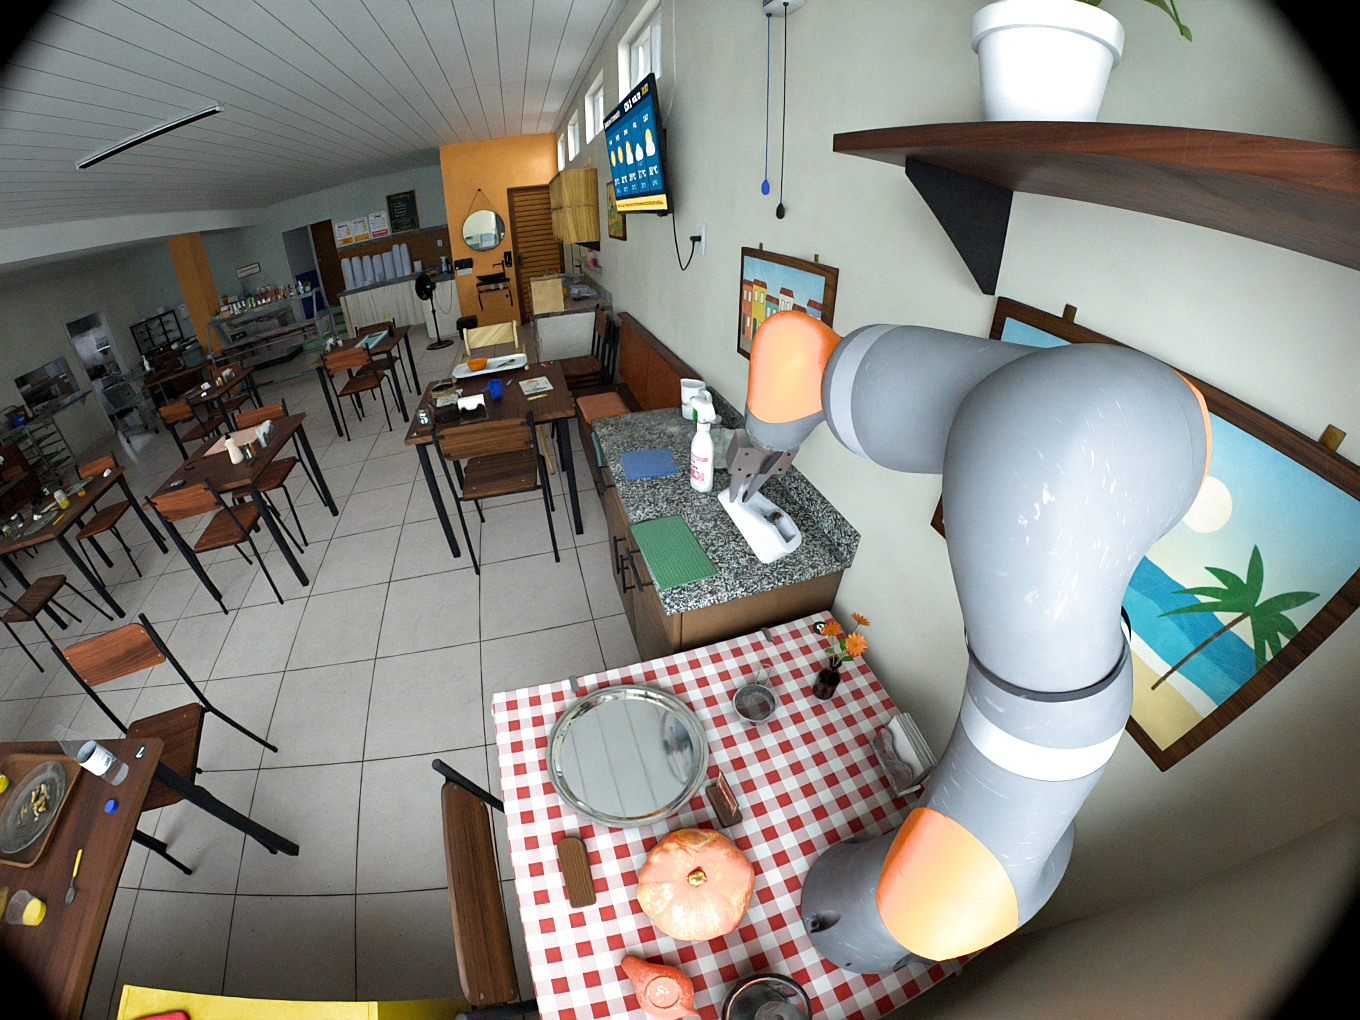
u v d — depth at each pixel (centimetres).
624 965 48.3
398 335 366.0
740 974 48.1
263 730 143.2
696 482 127.4
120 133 121.0
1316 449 18.4
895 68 53.2
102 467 195.1
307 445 236.6
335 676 170.7
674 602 96.0
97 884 38.2
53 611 156.2
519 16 159.1
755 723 84.2
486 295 610.0
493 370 244.3
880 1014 40.3
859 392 35.7
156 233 308.9
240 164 274.3
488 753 149.8
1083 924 40.0
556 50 214.8
